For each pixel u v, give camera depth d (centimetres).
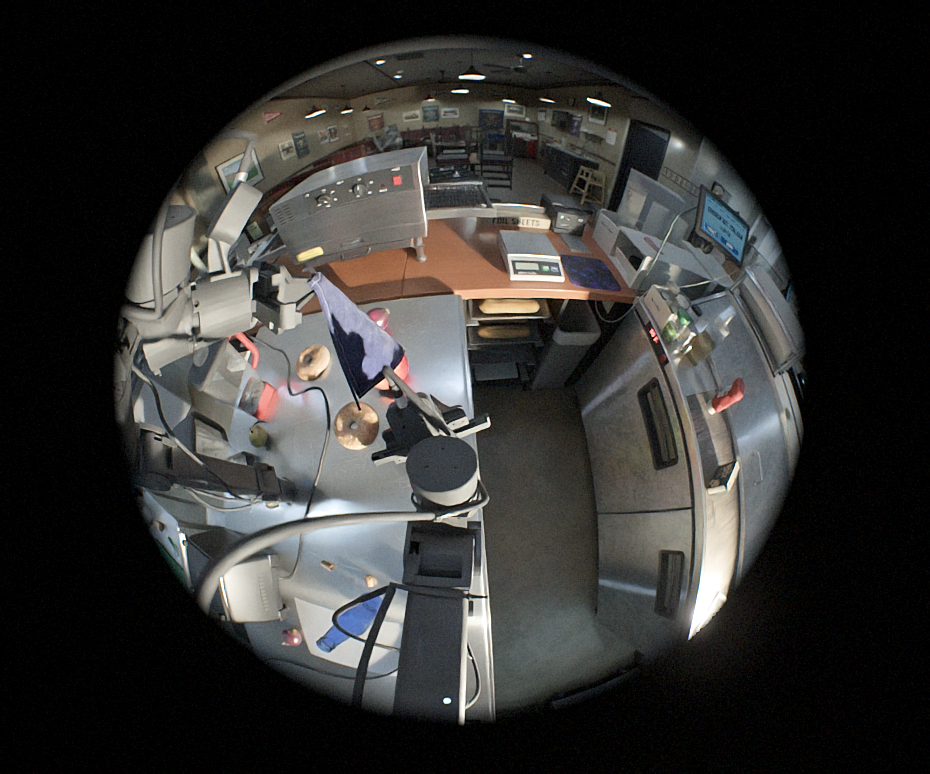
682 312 50.9
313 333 65.0
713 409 46.5
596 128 208.9
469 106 364.5
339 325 25.4
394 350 37.0
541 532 114.7
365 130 400.2
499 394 154.5
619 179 242.1
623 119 137.5
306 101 142.4
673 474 53.7
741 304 46.1
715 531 30.2
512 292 73.9
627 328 81.4
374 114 351.4
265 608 20.7
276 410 53.6
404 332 63.5
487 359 127.5
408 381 57.0
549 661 63.9
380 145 360.2
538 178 378.6
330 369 59.0
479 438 142.1
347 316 26.4
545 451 137.1
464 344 61.7
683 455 50.4
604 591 73.9
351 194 50.4
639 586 51.1
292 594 30.5
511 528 117.1
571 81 138.8
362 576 36.1
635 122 122.8
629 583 58.2
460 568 17.1
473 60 121.8
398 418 24.3
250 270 12.1
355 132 397.1
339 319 25.1
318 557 37.1
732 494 33.9
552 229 90.8
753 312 40.6
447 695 5.1
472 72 95.3
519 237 77.2
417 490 19.1
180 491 102.1
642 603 43.9
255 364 51.6
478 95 324.0
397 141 348.7
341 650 23.7
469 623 31.1
